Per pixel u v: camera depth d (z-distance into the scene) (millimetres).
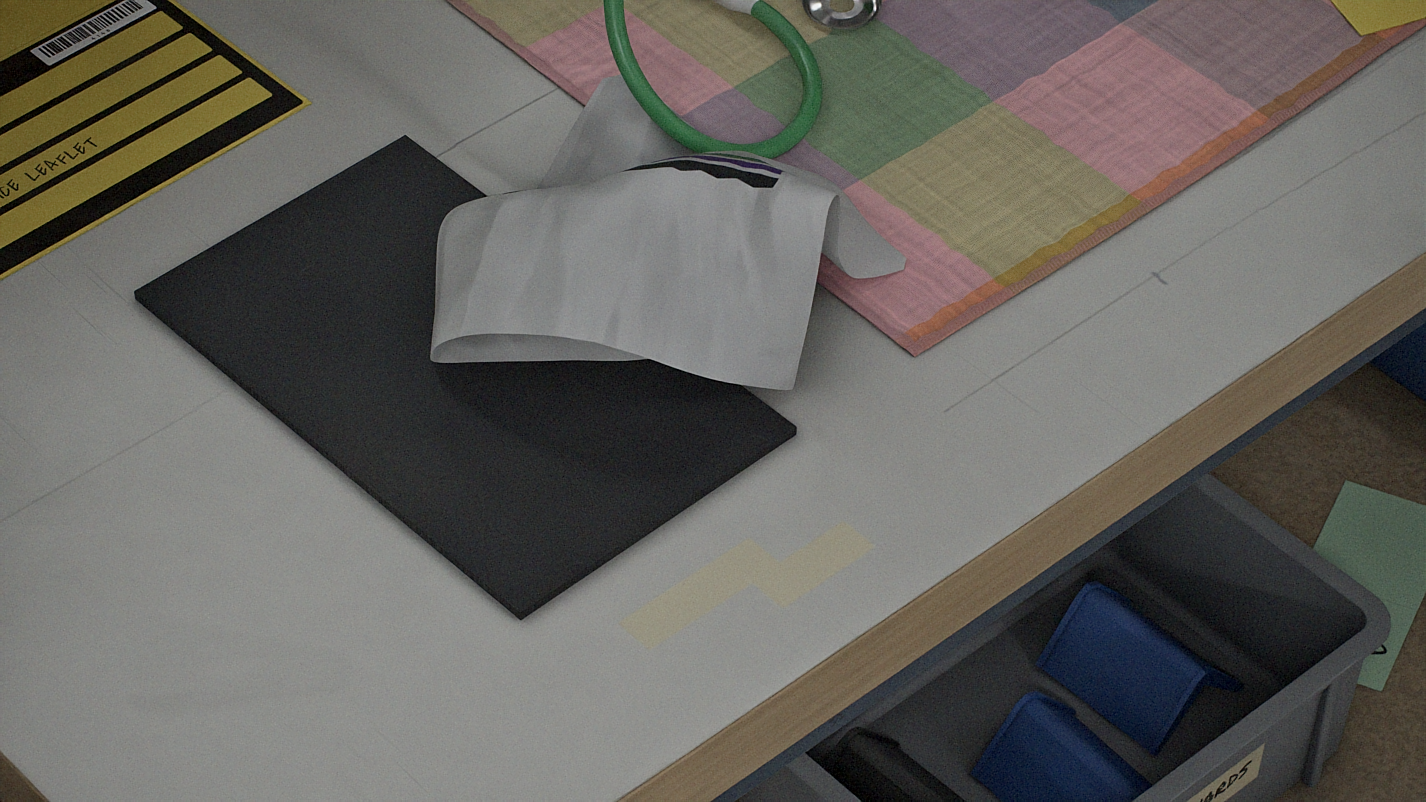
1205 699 2002
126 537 1206
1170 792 1831
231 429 1243
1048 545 1233
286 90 1371
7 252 1305
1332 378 1373
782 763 1241
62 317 1282
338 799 1127
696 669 1166
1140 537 2048
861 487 1224
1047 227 1315
